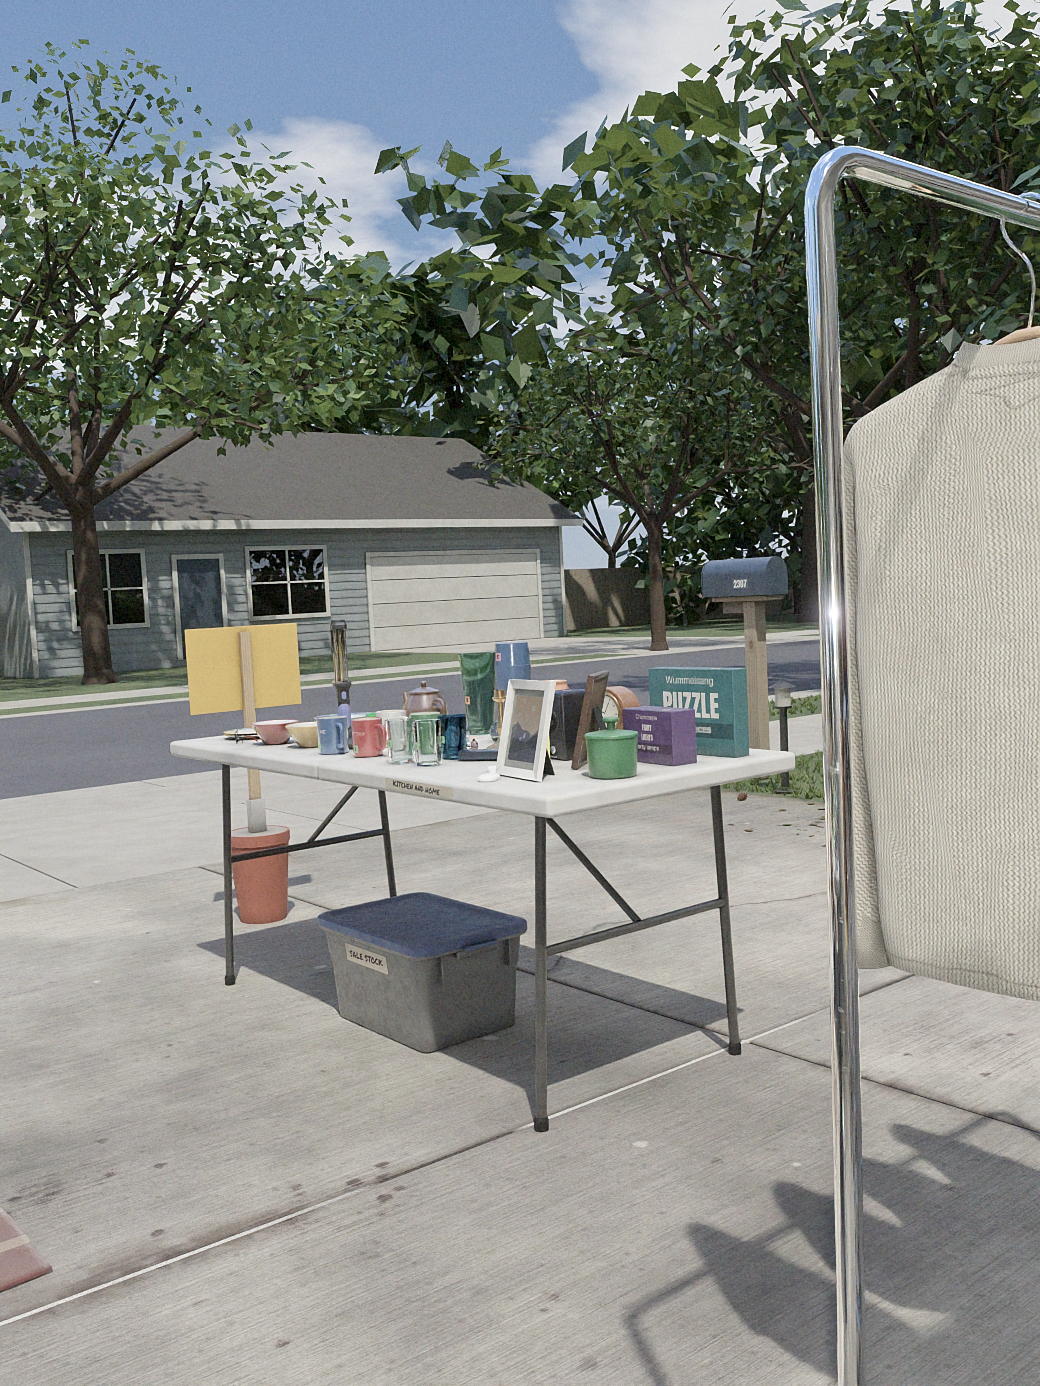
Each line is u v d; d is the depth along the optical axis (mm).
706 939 4059
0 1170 2587
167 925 4582
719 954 3886
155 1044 3318
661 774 2666
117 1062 3195
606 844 5663
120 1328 1987
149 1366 1882
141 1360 1898
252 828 4566
